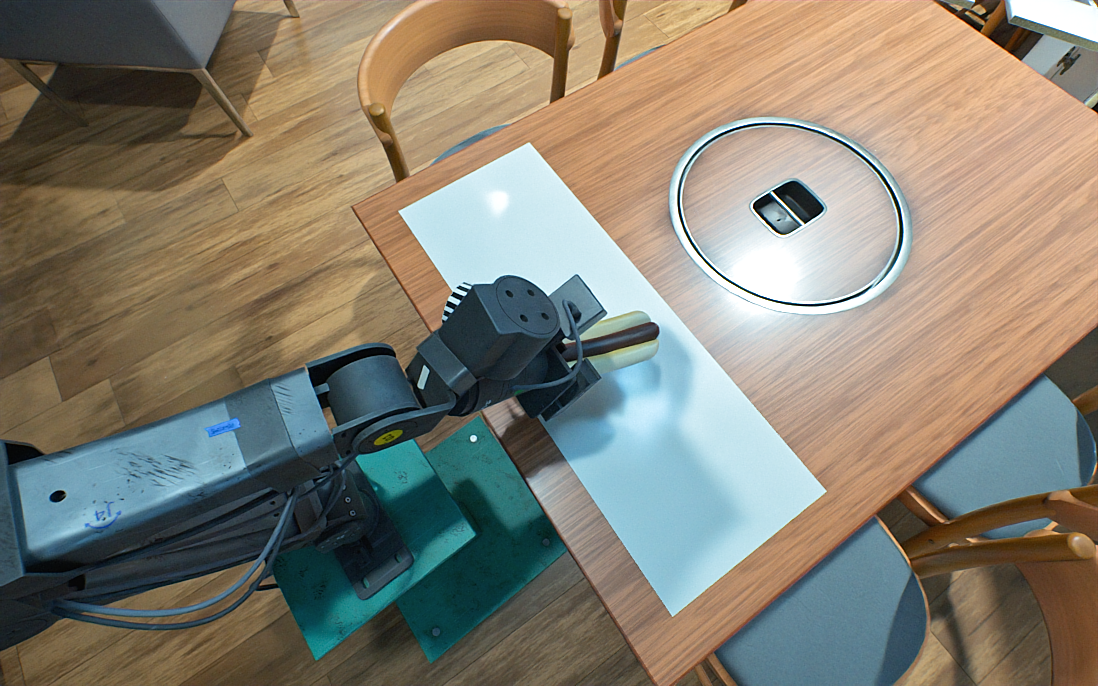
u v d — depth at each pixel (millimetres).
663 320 757
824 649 836
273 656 1235
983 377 719
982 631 1240
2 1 1411
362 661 1229
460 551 1308
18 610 276
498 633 1249
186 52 1523
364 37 2061
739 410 703
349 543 618
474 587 1275
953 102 917
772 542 639
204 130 1880
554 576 1296
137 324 1580
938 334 745
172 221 1726
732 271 790
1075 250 797
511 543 1314
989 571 1290
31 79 1691
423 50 1028
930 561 850
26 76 1680
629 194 846
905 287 775
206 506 304
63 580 283
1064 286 773
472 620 1248
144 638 1253
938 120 901
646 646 598
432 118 1891
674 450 683
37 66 2017
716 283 780
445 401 377
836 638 842
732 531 644
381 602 608
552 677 1213
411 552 629
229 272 1648
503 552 1306
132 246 1689
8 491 259
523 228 822
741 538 641
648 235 815
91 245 1693
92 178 1800
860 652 834
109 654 1240
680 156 876
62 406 1481
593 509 657
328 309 1593
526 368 442
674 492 663
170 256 1673
